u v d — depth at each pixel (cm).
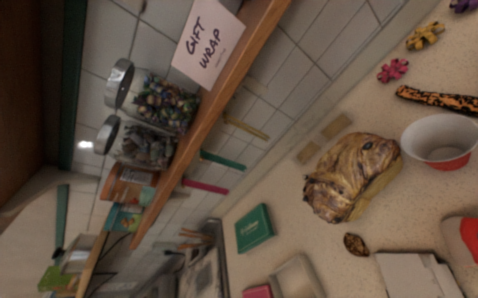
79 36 31.9
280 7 20.2
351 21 39.5
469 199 27.3
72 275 77.3
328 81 49.0
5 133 32.1
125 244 91.4
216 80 30.0
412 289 27.7
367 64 46.5
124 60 28.3
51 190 57.3
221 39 26.4
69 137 44.8
